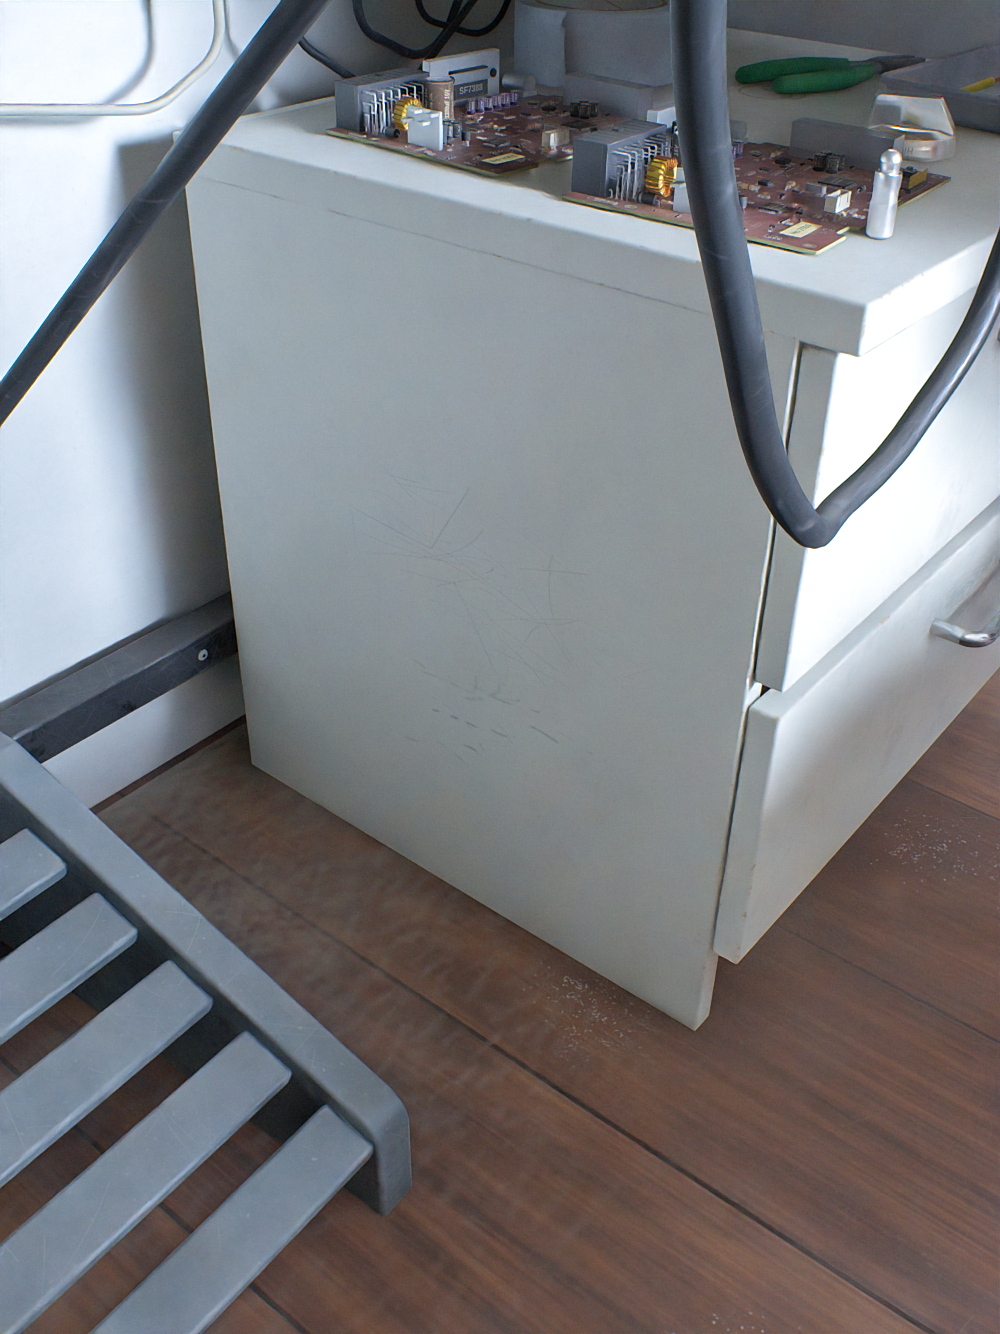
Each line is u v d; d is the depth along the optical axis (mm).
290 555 828
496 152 674
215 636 903
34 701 828
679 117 126
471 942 835
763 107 791
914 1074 755
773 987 808
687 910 735
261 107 820
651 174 601
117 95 737
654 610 652
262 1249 593
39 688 856
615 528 645
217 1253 586
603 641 685
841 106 799
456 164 656
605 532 650
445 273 642
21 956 661
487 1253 661
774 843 702
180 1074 747
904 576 707
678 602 640
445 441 694
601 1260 658
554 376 627
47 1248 569
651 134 621
